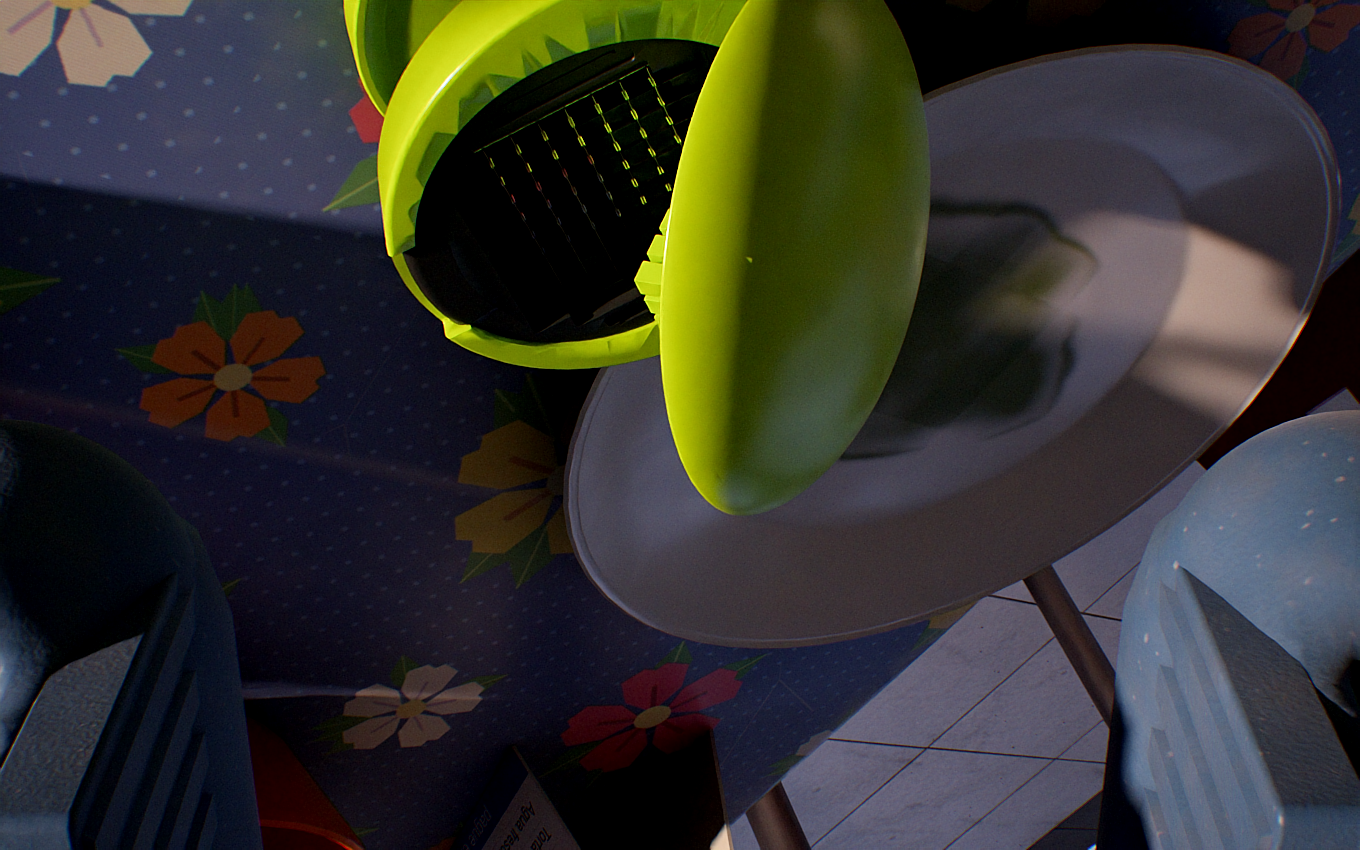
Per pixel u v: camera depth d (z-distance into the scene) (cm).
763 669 56.5
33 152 31.6
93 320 35.2
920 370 45.8
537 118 27.4
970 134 39.2
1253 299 47.5
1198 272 46.9
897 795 262.3
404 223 27.7
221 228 34.6
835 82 24.9
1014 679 245.9
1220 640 10.9
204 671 12.2
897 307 27.8
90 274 34.3
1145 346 49.0
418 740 52.2
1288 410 98.0
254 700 47.5
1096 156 41.9
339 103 33.4
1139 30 39.9
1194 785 10.9
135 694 10.6
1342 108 44.9
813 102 24.5
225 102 32.4
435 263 28.7
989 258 43.4
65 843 9.2
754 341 24.5
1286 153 42.5
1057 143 41.0
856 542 50.9
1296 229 45.2
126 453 38.5
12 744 10.0
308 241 35.8
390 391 40.1
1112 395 50.3
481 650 49.7
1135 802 12.6
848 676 59.1
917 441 48.5
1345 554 10.9
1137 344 48.8
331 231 35.8
